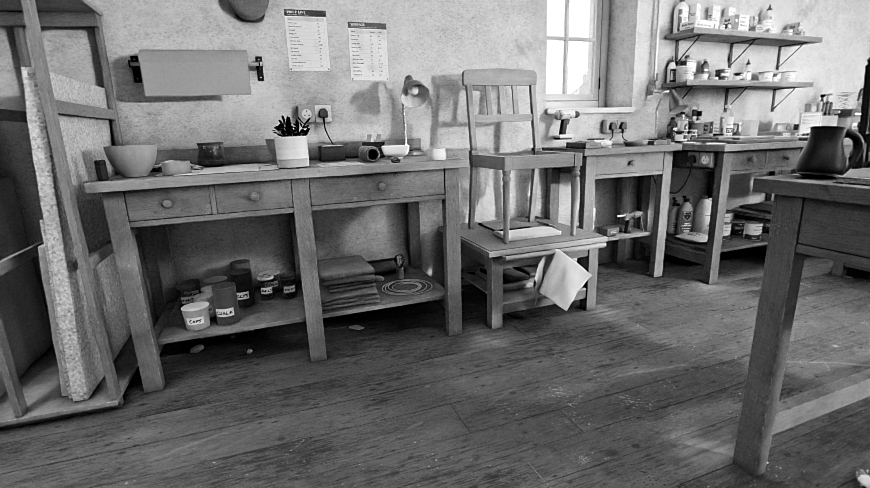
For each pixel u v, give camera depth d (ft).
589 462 4.526
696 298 8.631
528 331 7.515
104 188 5.278
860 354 6.322
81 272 5.192
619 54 10.480
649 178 10.700
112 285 6.757
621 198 10.546
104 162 5.437
